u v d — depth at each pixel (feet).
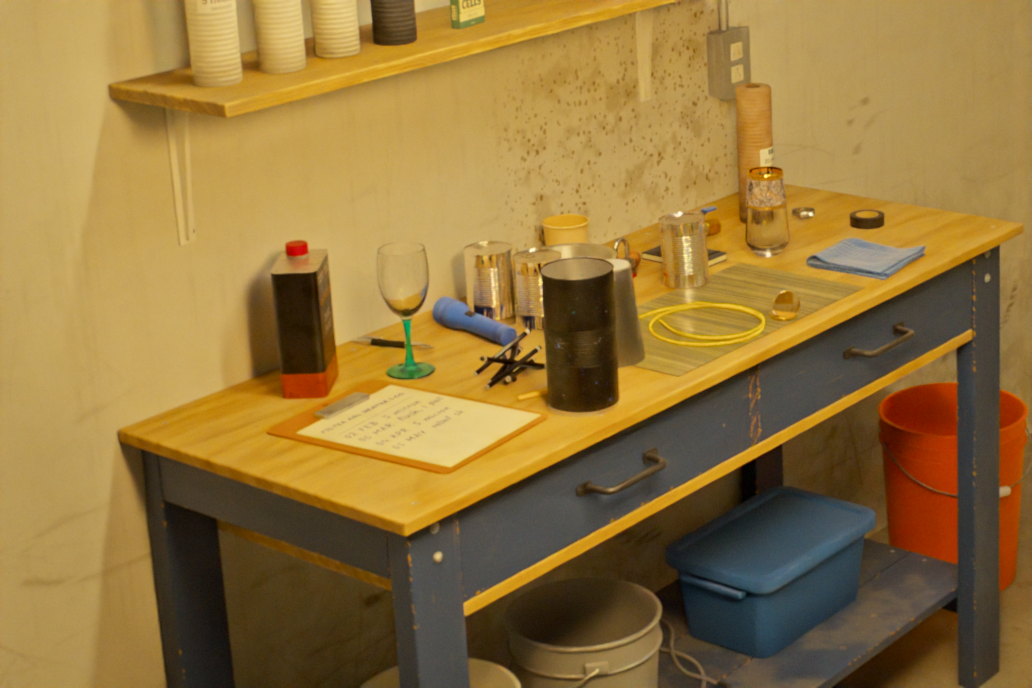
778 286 11.137
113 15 9.170
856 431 14.499
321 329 9.702
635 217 12.244
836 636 12.038
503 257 10.704
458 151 10.997
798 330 10.473
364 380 9.989
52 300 9.126
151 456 9.548
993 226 12.088
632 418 9.481
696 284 11.146
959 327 11.932
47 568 9.302
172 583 9.694
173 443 9.300
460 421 9.403
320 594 10.652
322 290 9.745
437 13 10.559
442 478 8.824
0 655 9.169
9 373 9.004
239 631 10.253
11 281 8.948
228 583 10.153
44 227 9.041
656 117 12.269
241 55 9.698
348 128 10.359
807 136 13.526
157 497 9.596
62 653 9.431
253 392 9.883
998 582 12.721
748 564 11.787
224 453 9.169
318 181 10.251
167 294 9.617
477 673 10.320
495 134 11.202
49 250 9.078
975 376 12.139
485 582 9.005
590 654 10.418
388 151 10.596
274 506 9.075
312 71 9.302
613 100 11.938
